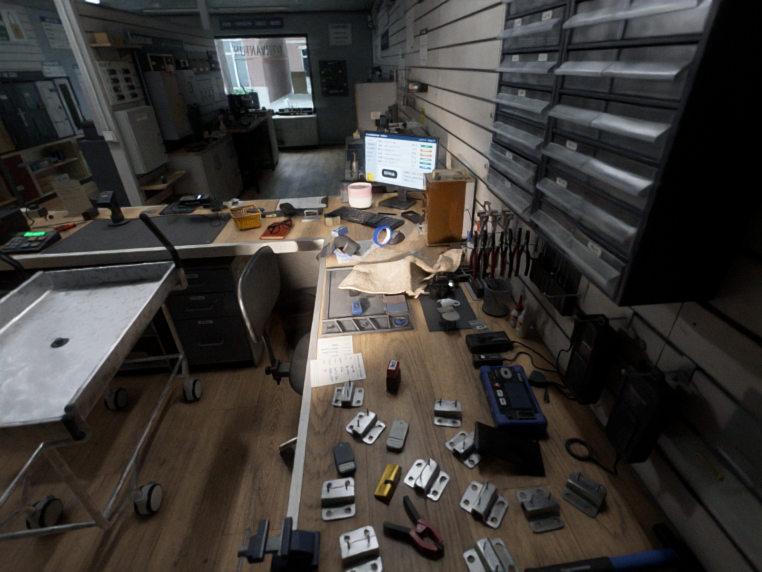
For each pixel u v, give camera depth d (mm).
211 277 1912
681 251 521
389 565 644
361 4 6525
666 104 451
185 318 2018
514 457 779
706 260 532
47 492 1624
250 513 1524
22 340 1419
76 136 5888
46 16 5960
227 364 2256
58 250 1816
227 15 7077
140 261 1817
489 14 1370
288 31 7283
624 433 683
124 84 3228
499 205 1400
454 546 666
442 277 1362
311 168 6551
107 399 1938
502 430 828
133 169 3296
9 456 1782
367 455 825
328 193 5259
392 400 957
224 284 1939
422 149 2035
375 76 5201
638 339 733
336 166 6627
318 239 1850
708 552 609
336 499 724
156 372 2237
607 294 584
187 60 4371
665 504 693
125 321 1507
